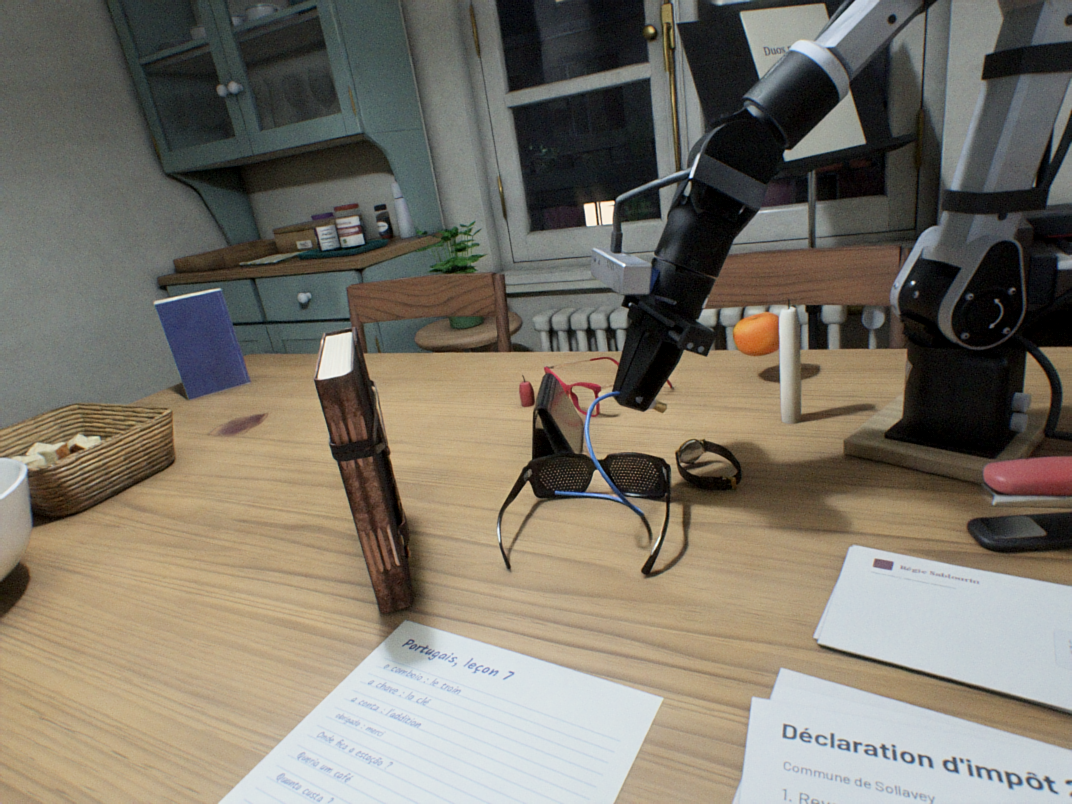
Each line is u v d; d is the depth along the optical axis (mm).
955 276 571
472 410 932
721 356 977
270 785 397
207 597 597
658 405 615
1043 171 544
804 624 450
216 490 815
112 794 411
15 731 477
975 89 1422
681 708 401
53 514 806
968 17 1384
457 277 1332
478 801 365
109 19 2041
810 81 506
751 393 831
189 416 1120
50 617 609
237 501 776
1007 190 538
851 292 1001
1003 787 326
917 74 1503
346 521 688
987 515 529
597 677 435
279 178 2322
